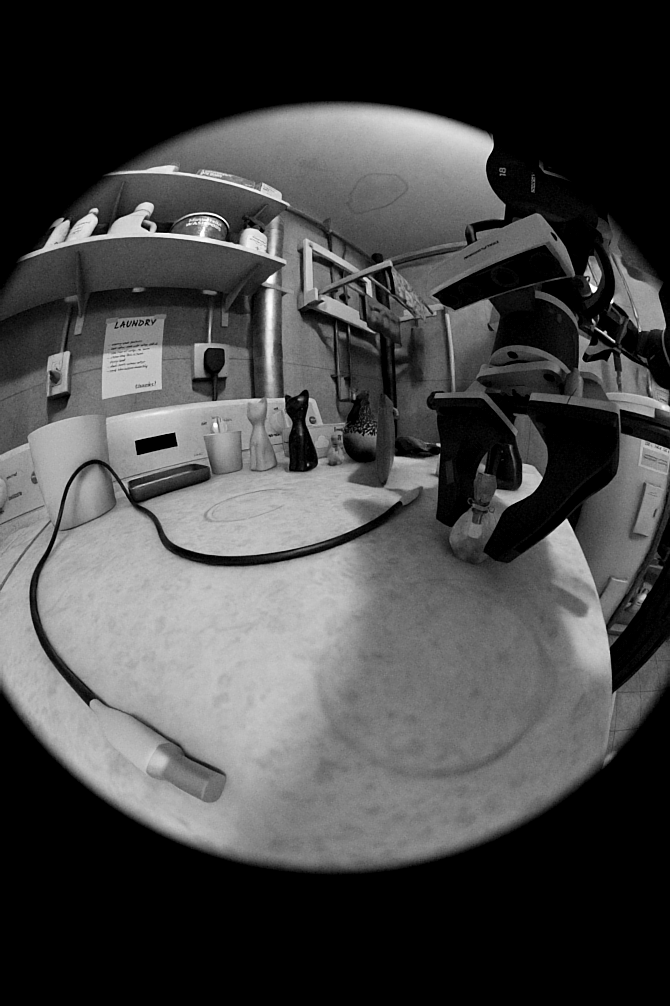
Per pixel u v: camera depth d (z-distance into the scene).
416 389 1.272
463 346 0.979
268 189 0.230
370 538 0.131
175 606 0.074
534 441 0.870
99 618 0.052
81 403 0.300
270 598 0.085
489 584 0.080
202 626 0.066
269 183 0.279
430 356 1.136
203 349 0.508
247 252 0.314
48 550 0.076
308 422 0.603
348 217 0.595
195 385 0.558
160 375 0.465
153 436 0.323
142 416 0.309
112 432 0.263
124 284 0.230
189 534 0.139
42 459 0.091
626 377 0.322
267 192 0.237
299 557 0.115
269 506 0.188
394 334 0.889
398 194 0.366
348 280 0.578
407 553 0.113
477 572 0.089
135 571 0.091
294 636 0.067
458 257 0.062
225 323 0.553
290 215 0.509
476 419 0.104
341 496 0.204
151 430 0.321
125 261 0.155
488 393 0.102
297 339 0.795
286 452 0.439
